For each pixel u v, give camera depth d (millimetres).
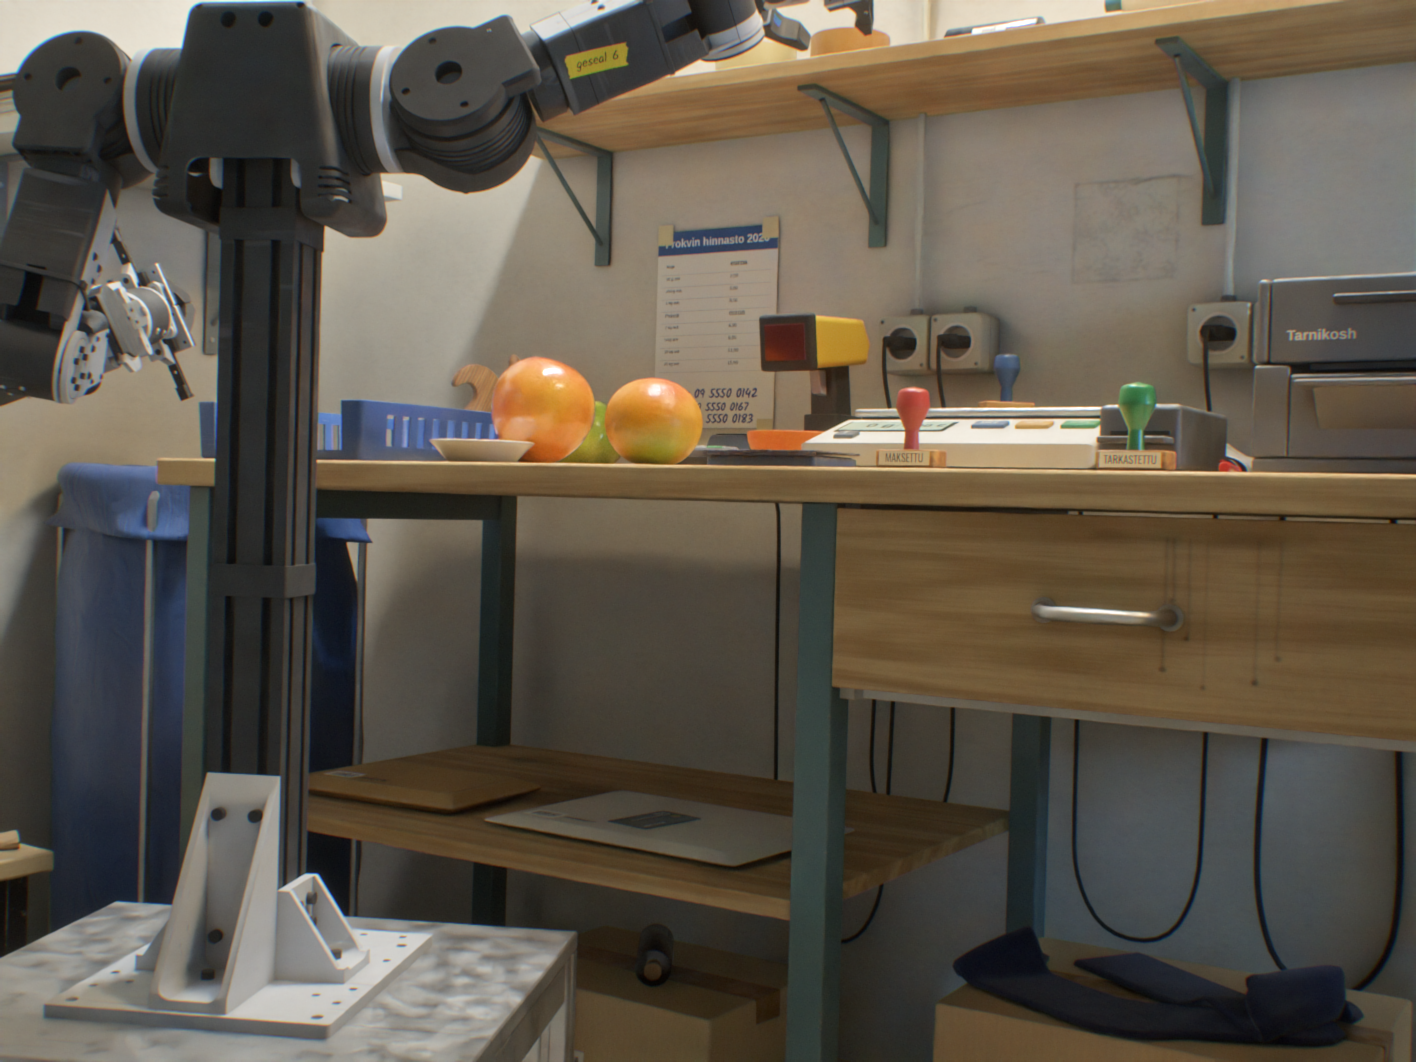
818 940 1389
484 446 1635
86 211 1246
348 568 2198
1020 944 1520
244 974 1201
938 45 1745
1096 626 1254
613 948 1844
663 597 2223
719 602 2174
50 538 2217
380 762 1953
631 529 2252
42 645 2212
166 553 1986
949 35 1822
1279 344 1384
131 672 1993
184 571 1982
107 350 1337
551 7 2332
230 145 1227
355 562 2534
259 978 1229
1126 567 1242
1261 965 1793
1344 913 1747
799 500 1369
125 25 2294
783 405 2123
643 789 1944
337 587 2179
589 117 2067
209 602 1809
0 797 2165
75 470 2031
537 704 2339
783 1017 1712
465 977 1313
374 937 1387
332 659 2165
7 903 1842
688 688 2200
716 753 2176
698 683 2191
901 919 2028
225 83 1227
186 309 1612
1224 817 1815
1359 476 1129
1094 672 1255
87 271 1247
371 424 1691
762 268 2137
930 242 2011
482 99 1209
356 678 2162
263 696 1268
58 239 1232
